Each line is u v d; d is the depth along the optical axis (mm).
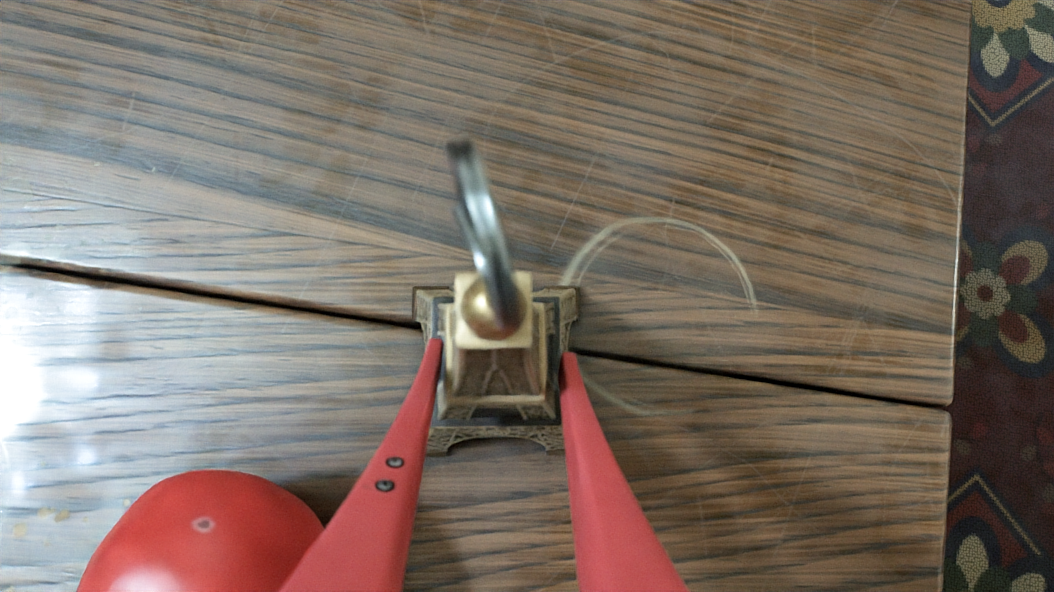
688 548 235
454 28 262
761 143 258
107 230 247
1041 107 1063
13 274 244
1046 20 1086
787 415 242
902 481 240
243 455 236
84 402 238
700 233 252
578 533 143
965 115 262
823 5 267
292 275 246
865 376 245
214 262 246
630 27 264
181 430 237
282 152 253
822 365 245
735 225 253
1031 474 975
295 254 247
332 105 256
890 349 247
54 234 246
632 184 254
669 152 256
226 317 243
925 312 249
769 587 233
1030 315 1011
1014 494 970
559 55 261
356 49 260
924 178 257
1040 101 1064
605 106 259
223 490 188
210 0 262
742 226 253
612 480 146
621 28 264
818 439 241
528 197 252
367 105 257
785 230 253
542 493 236
